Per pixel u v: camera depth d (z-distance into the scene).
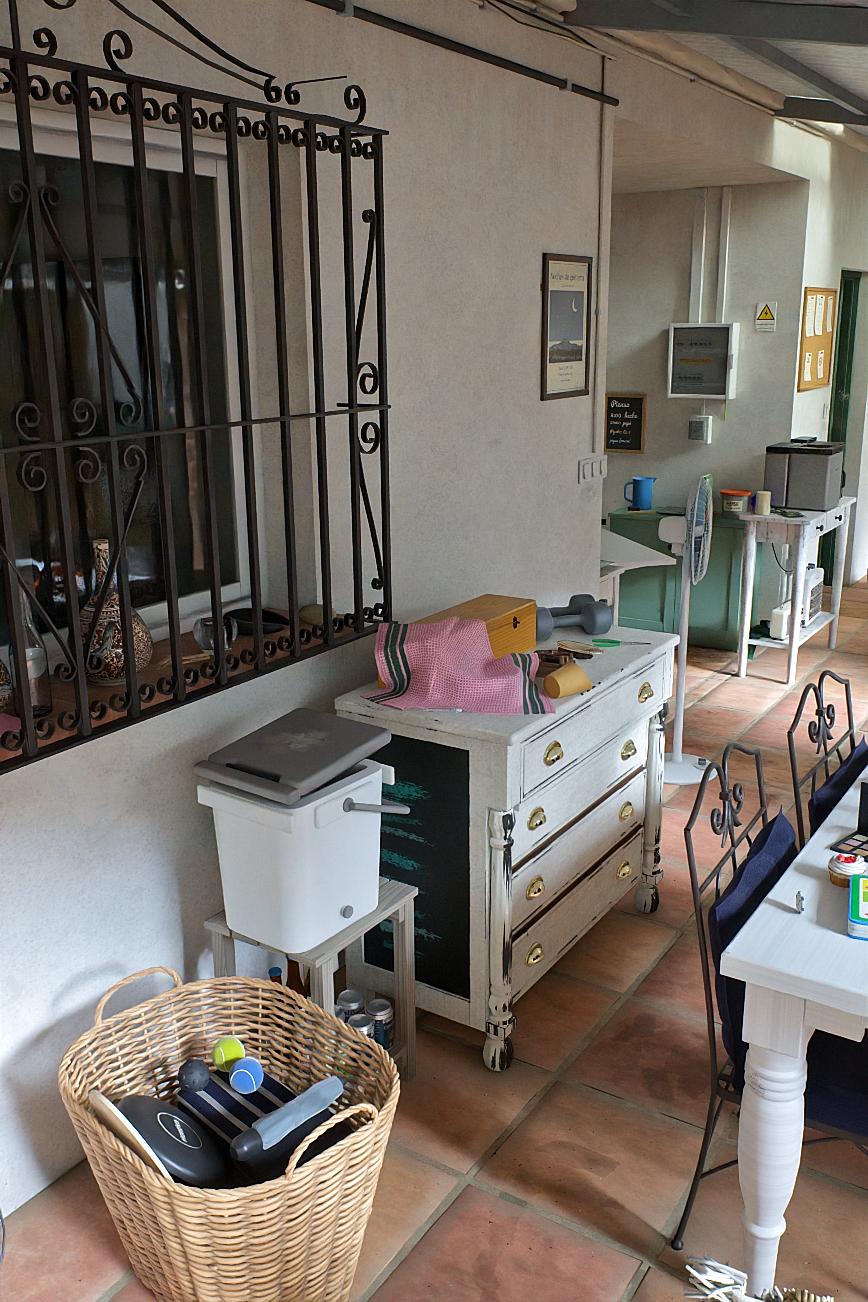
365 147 2.641
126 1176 1.972
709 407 6.469
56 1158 2.494
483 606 3.150
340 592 3.058
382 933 2.947
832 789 2.629
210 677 2.461
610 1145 2.585
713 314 6.334
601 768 3.166
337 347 2.901
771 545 6.462
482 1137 2.616
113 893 2.523
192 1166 1.978
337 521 3.003
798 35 3.220
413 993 2.762
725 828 2.235
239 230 2.335
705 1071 2.835
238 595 3.005
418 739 2.732
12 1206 2.409
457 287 3.318
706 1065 2.857
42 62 1.904
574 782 3.027
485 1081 2.808
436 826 2.765
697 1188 2.249
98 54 2.179
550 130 3.633
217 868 2.802
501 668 2.907
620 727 3.125
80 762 2.391
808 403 6.451
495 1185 2.470
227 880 2.485
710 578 6.343
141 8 2.247
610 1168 2.515
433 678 2.776
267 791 2.310
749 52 3.842
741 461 6.442
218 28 2.420
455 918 2.801
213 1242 1.887
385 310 2.784
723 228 6.174
